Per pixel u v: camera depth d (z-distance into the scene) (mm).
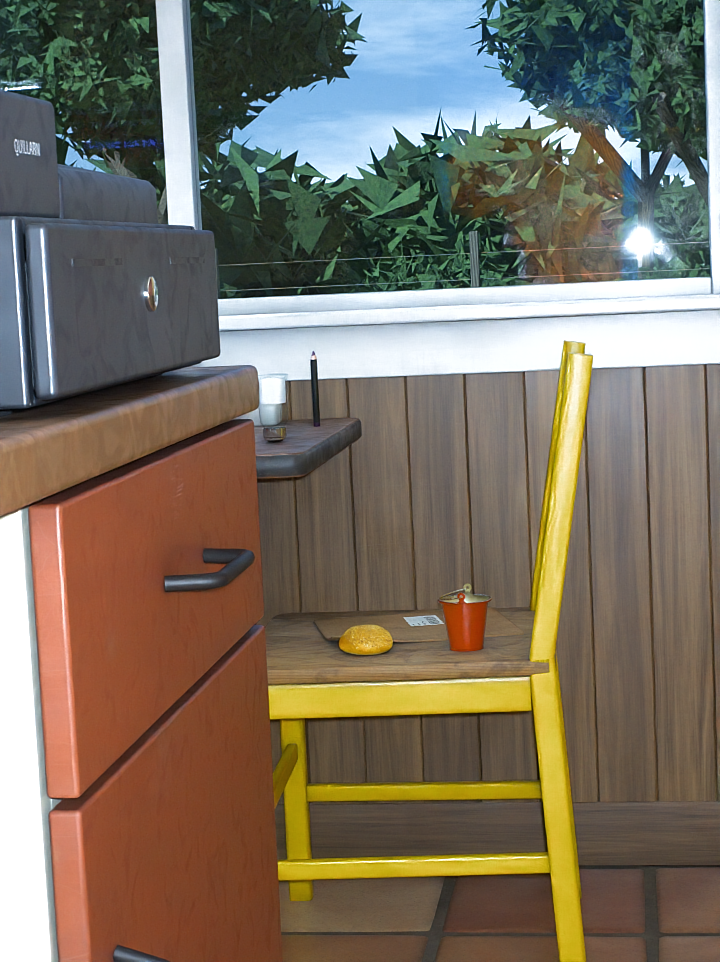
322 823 3220
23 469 908
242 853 1374
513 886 3079
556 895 2628
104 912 1026
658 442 3070
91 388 1066
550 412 3088
